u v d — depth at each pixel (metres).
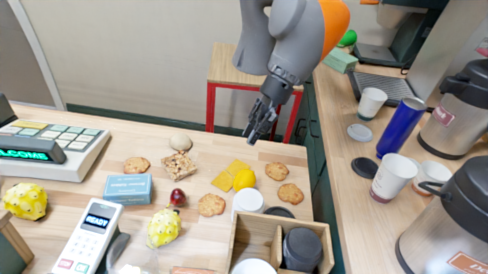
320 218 1.100
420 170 0.903
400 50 1.582
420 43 1.492
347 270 0.750
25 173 0.799
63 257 0.622
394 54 1.645
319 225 0.655
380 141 0.992
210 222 0.776
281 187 0.879
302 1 0.616
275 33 0.650
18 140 0.741
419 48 1.508
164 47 1.926
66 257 0.622
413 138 1.150
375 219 0.846
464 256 0.612
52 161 0.775
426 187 0.660
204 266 0.690
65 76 2.143
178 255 0.703
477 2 1.092
